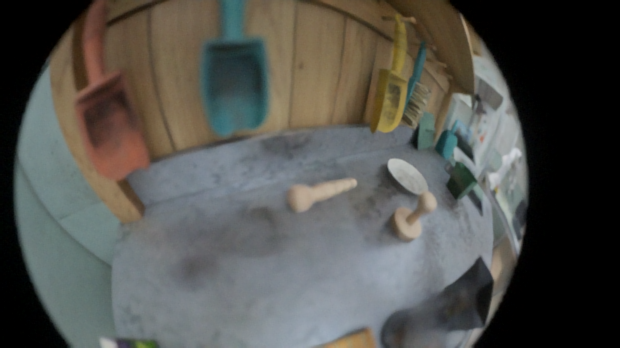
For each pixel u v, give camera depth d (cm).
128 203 17.3
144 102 13.7
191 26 9.8
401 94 19.9
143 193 20.4
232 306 13.4
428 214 21.3
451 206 22.1
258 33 13.2
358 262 16.8
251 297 14.3
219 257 17.5
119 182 15.4
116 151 12.1
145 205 22.0
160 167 19.1
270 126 23.8
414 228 17.8
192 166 21.4
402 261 15.9
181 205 22.8
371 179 28.1
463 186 20.2
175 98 15.4
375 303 12.6
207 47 9.3
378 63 20.1
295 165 29.5
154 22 7.1
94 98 7.1
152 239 18.1
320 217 21.9
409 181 27.6
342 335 10.5
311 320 12.3
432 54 18.2
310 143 27.0
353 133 29.2
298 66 18.1
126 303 10.5
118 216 17.7
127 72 9.8
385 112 24.1
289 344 10.4
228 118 15.8
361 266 16.4
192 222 20.8
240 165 24.8
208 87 11.9
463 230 16.7
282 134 23.7
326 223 21.2
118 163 12.7
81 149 9.0
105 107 8.8
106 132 10.2
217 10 9.3
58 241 12.0
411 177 28.7
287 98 21.3
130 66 9.6
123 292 11.5
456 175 22.9
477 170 29.8
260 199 24.2
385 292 13.3
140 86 12.1
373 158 33.8
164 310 11.6
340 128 27.0
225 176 25.1
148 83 12.4
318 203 23.8
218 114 14.6
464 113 99.3
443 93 34.1
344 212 22.5
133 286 12.6
